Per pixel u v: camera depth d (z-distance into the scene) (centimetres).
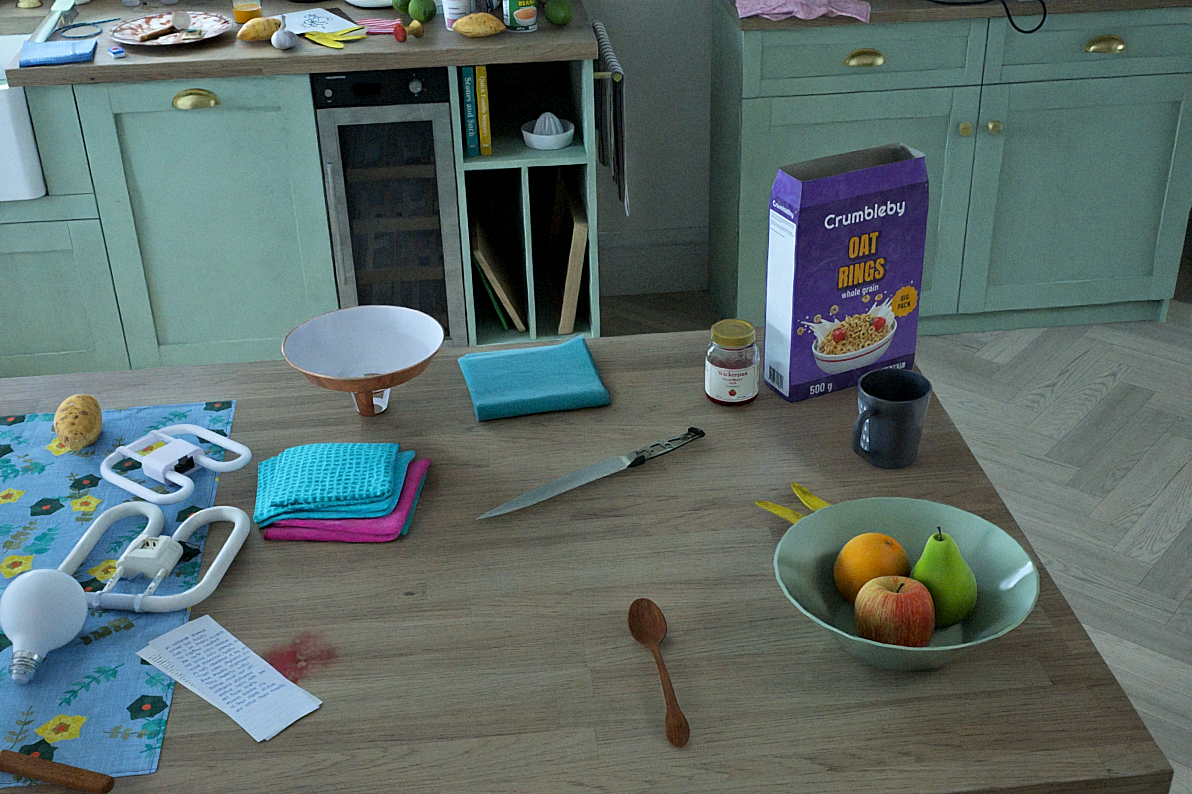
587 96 336.8
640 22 390.6
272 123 332.3
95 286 345.5
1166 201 384.9
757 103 358.9
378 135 389.6
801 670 142.1
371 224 352.2
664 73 398.1
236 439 181.6
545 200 408.7
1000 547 148.0
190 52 325.9
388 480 166.1
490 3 347.8
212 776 131.3
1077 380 378.2
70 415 178.1
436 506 167.9
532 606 151.6
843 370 188.1
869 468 173.3
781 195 176.5
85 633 149.1
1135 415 362.4
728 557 158.3
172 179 336.0
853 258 180.6
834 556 151.6
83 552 158.6
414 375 179.2
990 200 378.9
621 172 361.9
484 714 137.5
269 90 327.8
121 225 339.0
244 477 174.0
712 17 388.9
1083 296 396.0
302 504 164.2
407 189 372.0
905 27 354.0
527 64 389.6
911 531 153.2
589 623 149.0
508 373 193.0
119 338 352.6
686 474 172.8
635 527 163.6
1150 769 130.0
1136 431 355.9
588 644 146.1
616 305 421.1
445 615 150.5
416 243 364.2
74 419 177.6
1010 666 142.2
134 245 341.7
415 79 329.9
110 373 197.1
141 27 339.9
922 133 368.6
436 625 149.2
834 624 147.2
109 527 165.4
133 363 356.1
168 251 344.2
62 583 144.3
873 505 153.9
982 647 144.7
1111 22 359.5
